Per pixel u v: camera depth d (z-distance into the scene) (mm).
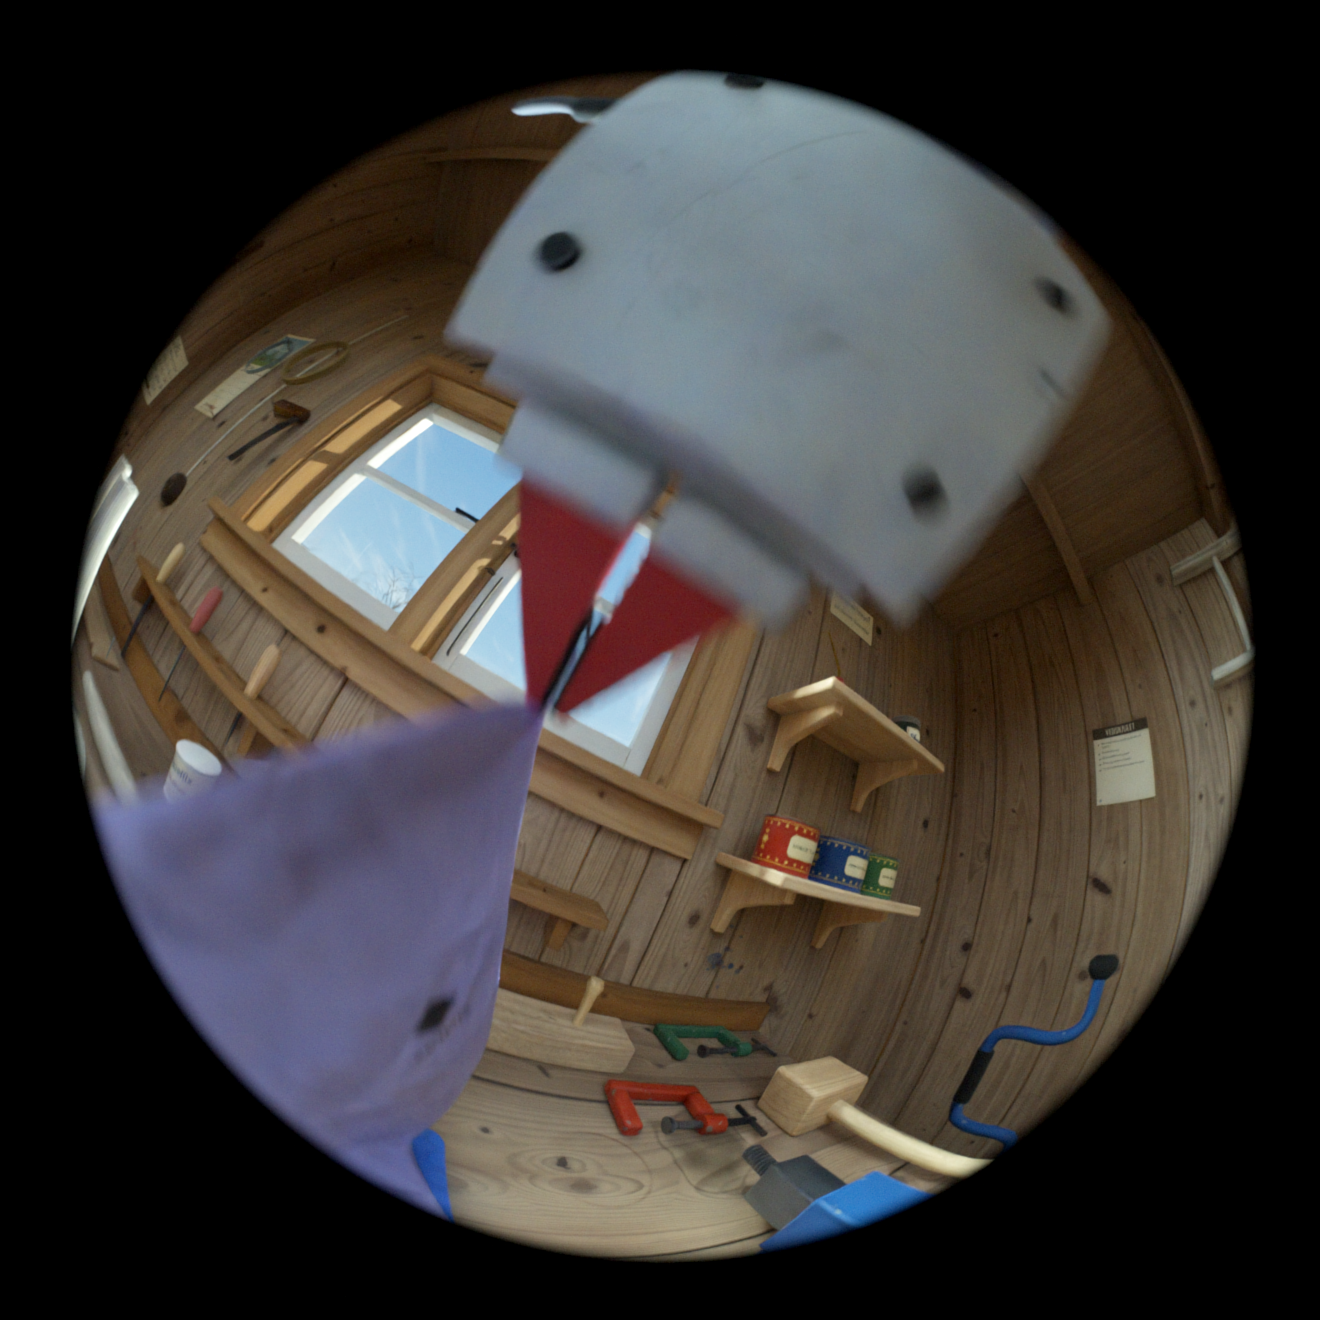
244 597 322
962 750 892
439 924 69
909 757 580
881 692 810
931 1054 397
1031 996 299
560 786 455
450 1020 73
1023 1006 298
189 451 248
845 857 466
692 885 495
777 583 56
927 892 704
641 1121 158
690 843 500
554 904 353
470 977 83
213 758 219
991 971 435
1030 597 812
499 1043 213
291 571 334
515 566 616
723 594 60
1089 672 549
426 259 709
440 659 519
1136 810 297
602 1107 178
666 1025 366
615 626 70
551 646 76
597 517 57
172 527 235
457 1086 87
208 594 253
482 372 605
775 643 700
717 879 513
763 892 434
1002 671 857
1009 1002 337
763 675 664
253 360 327
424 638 467
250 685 276
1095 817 401
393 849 58
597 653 75
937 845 764
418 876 64
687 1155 127
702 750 552
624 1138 140
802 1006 487
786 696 597
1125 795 341
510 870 103
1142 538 384
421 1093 57
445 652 526
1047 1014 229
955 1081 282
